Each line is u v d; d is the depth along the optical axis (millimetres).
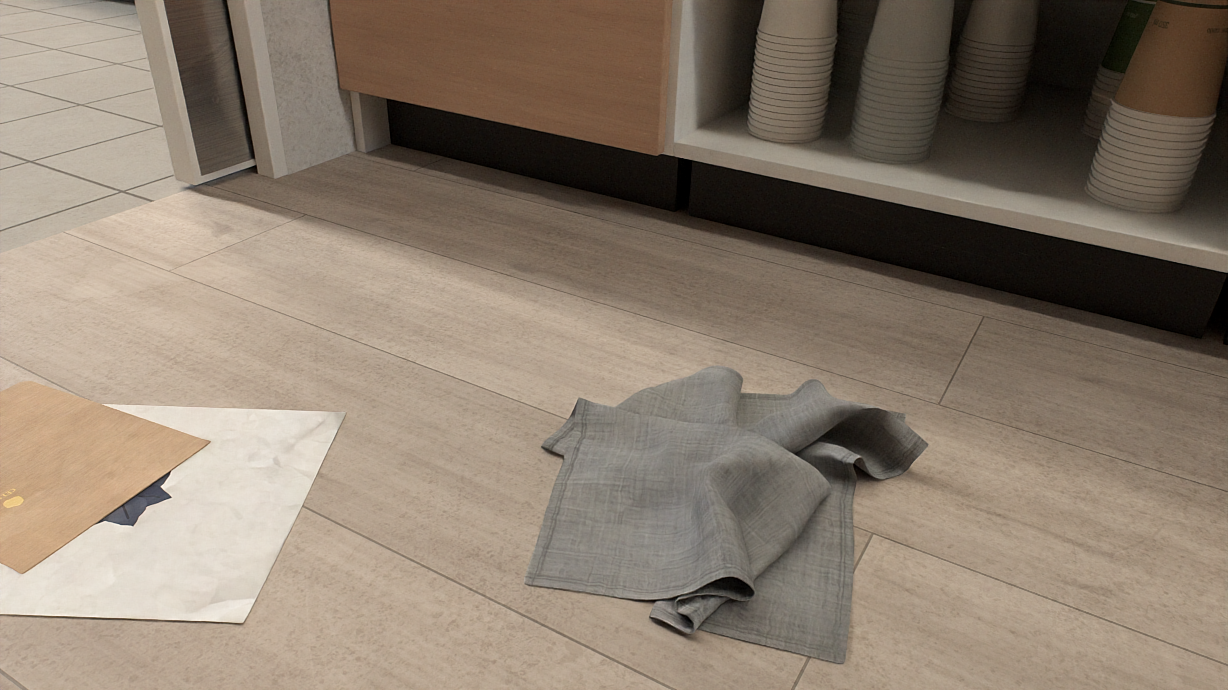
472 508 641
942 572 599
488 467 682
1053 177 961
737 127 1087
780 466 631
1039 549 621
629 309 907
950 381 806
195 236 1032
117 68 1671
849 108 1173
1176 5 808
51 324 850
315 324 864
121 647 528
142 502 636
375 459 687
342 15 1183
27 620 543
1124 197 882
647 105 1009
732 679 520
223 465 674
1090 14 1251
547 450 702
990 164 993
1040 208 881
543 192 1182
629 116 1027
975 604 575
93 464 669
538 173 1218
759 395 775
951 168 978
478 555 601
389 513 635
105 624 542
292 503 639
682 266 998
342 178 1207
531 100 1087
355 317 878
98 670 513
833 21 990
